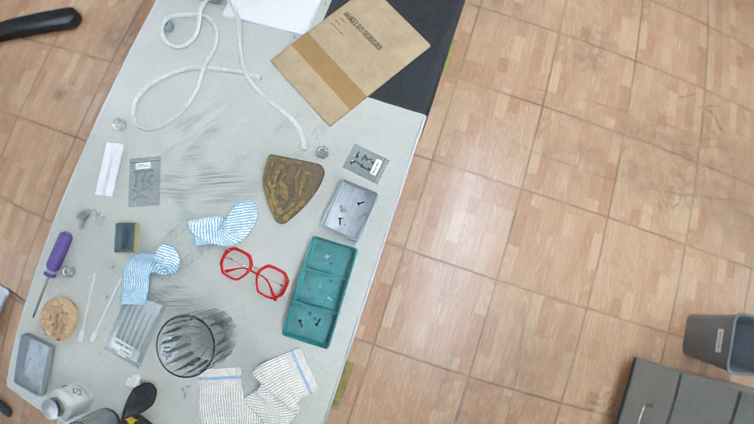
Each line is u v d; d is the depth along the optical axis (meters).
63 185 1.610
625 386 1.473
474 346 1.504
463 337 1.510
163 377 0.729
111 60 1.718
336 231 0.778
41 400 0.713
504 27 1.752
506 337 1.511
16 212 1.587
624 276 1.554
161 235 0.780
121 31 1.746
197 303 0.756
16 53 1.733
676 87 1.710
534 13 1.768
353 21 0.862
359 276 0.768
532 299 1.537
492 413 1.458
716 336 1.316
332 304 0.754
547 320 1.522
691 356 1.441
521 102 1.686
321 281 0.762
